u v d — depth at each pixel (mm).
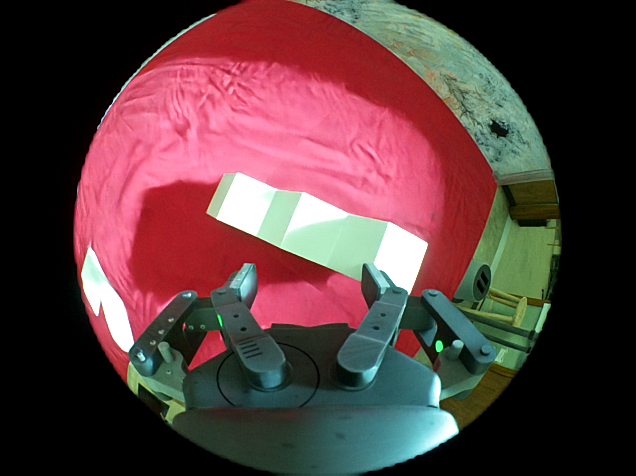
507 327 511
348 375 51
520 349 496
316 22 321
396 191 363
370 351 58
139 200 256
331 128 332
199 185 283
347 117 339
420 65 355
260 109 302
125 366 229
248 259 303
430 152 386
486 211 439
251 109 299
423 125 383
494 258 1607
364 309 351
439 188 391
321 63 326
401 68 373
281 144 312
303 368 61
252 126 300
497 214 1616
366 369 51
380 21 289
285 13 301
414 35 279
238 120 294
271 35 299
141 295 257
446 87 361
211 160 286
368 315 80
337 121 335
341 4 274
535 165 295
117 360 221
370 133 350
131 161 248
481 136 401
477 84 284
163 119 260
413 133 375
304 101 320
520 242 1809
